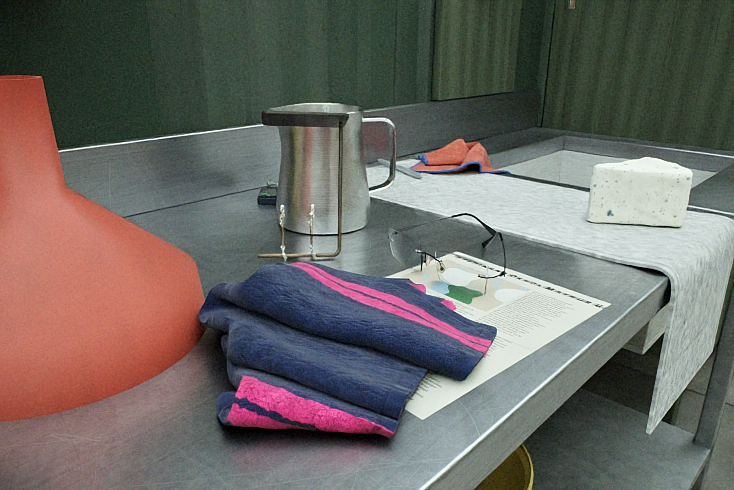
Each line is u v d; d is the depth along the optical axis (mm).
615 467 1232
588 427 1356
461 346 395
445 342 390
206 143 771
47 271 367
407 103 1103
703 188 882
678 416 1768
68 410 354
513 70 1290
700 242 640
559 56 1415
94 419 347
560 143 1323
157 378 388
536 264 586
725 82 1198
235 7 777
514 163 1192
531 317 476
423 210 745
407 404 364
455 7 1086
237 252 607
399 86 1075
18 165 380
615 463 1243
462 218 714
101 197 686
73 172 656
